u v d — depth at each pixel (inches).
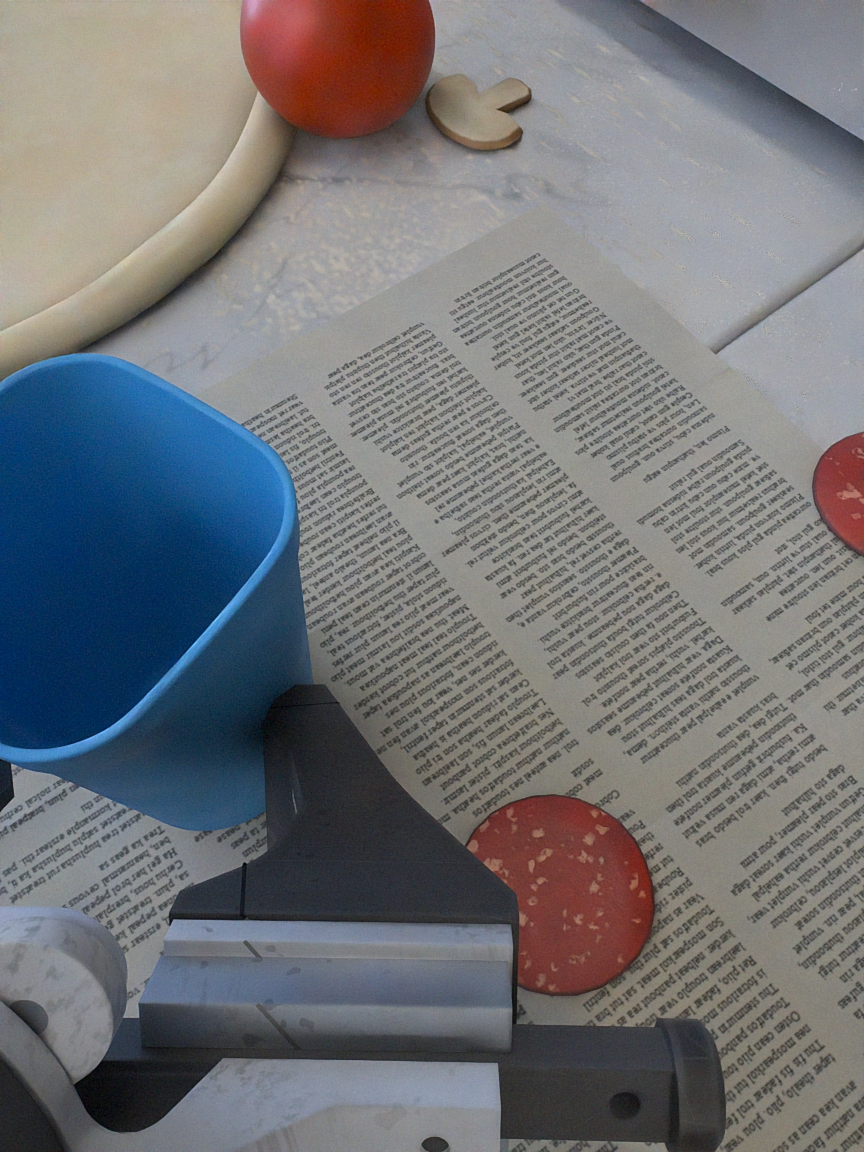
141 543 8.15
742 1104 7.64
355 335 11.68
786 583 9.77
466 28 14.48
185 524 7.95
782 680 9.28
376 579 10.06
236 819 8.44
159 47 14.37
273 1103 3.71
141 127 13.49
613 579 9.90
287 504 5.86
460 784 8.98
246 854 8.79
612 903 8.30
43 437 6.89
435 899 4.52
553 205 12.61
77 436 7.04
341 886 4.64
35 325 11.37
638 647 9.53
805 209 12.30
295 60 11.63
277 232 12.66
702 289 11.77
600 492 10.41
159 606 8.87
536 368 11.27
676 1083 3.88
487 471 10.63
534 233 12.31
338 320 11.81
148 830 8.94
